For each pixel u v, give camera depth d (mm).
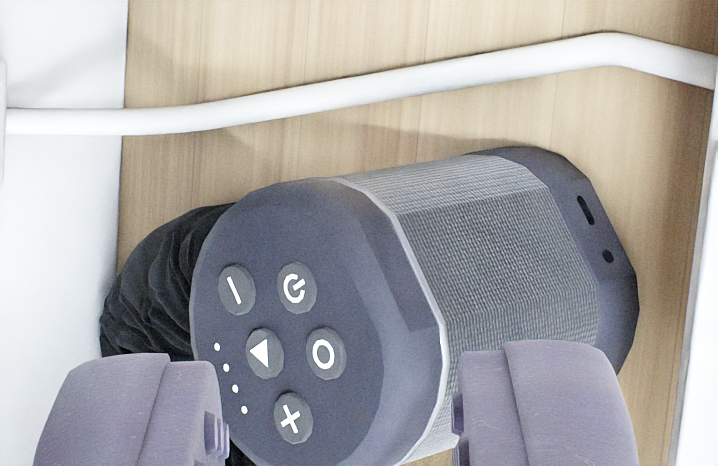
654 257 474
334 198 423
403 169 456
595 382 132
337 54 539
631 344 477
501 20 497
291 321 431
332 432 427
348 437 424
